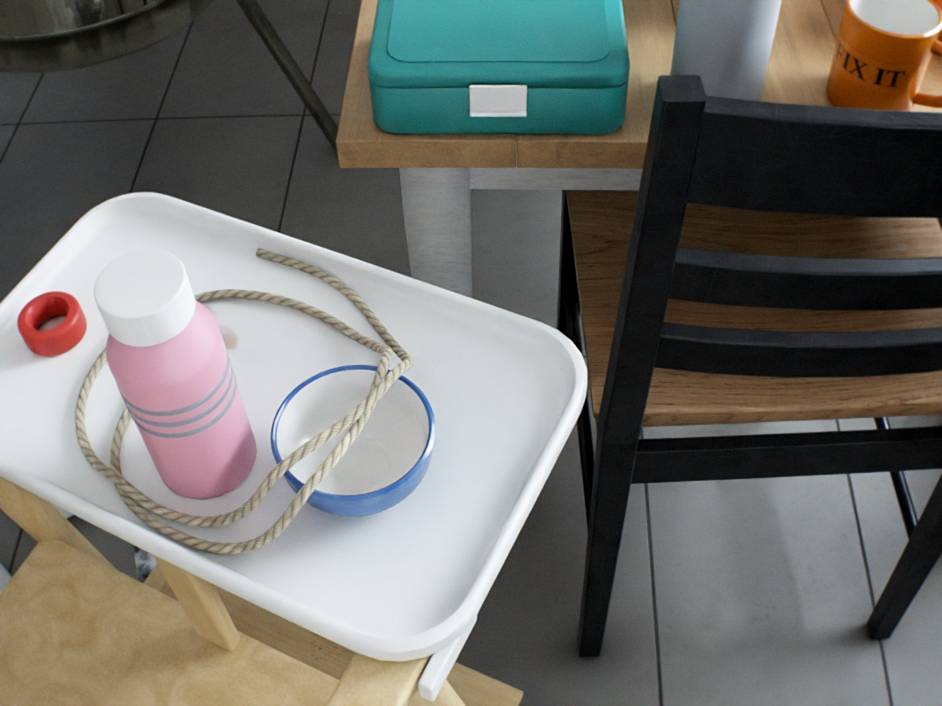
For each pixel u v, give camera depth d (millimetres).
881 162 681
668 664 1349
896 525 1463
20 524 819
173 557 621
